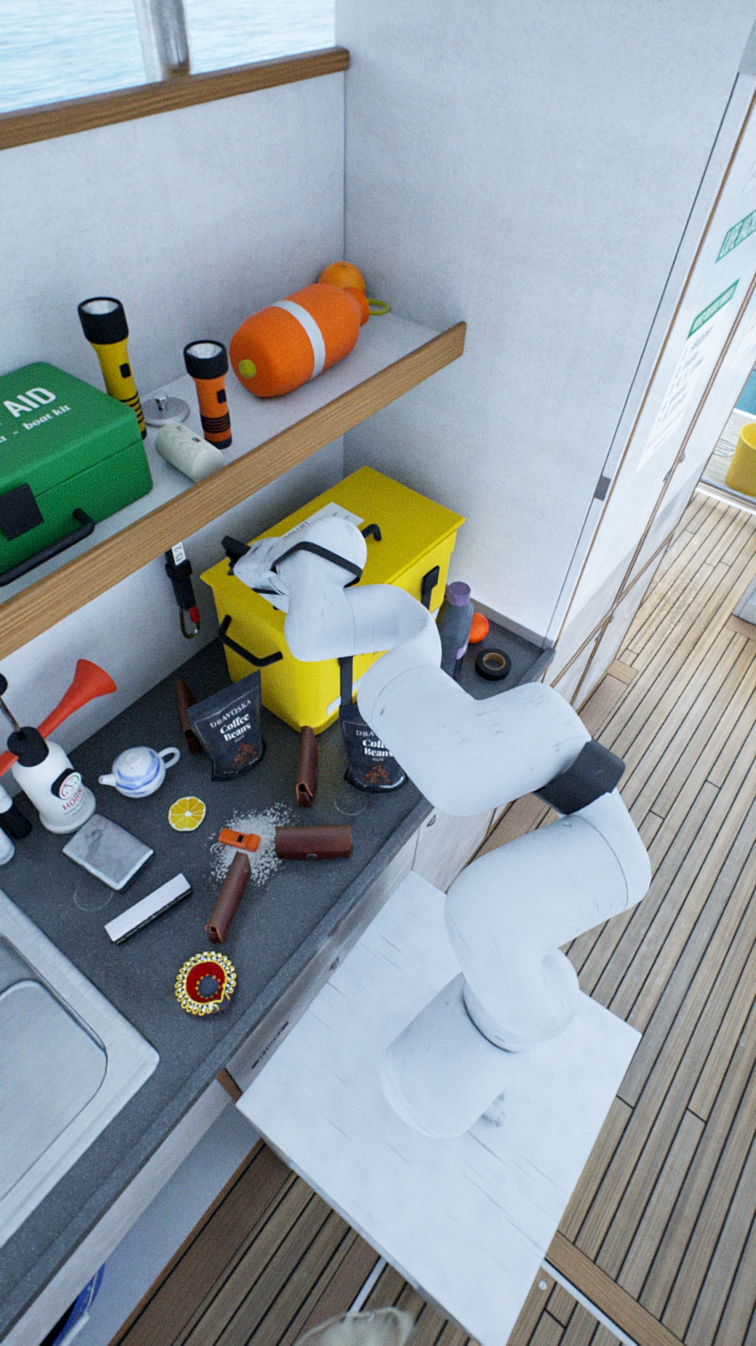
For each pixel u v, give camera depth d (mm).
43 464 672
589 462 1065
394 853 1090
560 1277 1472
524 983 493
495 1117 899
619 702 2457
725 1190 1578
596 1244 1509
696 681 2533
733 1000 1839
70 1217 795
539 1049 982
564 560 1211
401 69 892
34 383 756
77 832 1071
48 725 985
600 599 1548
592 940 1924
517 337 1015
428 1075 592
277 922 1016
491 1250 841
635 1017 1803
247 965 977
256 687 1070
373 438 1320
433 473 1279
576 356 977
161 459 845
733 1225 1539
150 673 1251
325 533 720
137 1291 1370
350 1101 933
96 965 969
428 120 909
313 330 903
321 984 1208
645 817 2172
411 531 1186
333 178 1014
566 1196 877
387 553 1148
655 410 1061
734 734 2388
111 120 722
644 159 789
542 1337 1412
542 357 1009
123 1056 898
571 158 833
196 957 956
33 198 709
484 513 1260
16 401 732
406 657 621
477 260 982
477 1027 615
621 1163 1603
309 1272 1462
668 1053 1752
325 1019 996
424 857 1396
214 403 813
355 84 940
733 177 793
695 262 830
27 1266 767
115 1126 852
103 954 979
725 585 2867
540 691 567
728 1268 1492
